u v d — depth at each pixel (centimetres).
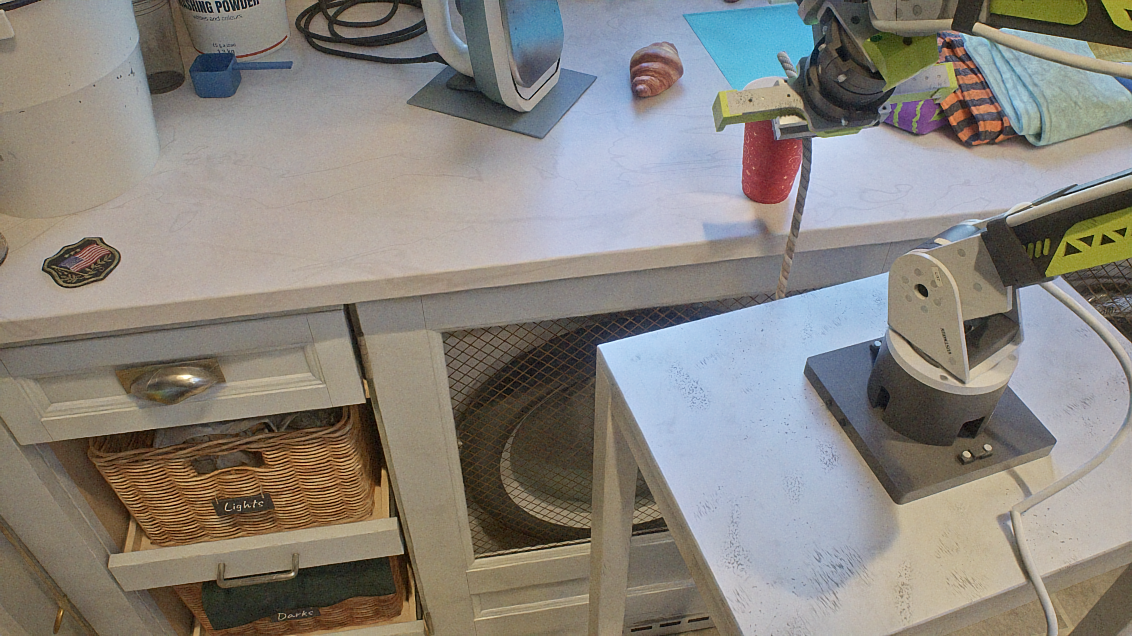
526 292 90.0
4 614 96.0
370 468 120.4
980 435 67.1
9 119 79.5
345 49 113.8
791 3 122.9
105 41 81.8
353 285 82.3
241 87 107.2
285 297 82.0
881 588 59.7
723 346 76.0
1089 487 65.4
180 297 80.4
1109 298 116.5
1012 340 64.0
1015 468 66.7
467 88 103.6
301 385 94.3
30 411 90.1
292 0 124.3
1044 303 79.7
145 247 85.6
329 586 125.3
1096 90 97.5
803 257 93.0
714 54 112.1
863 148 97.2
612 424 79.0
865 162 95.3
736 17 119.5
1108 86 98.7
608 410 77.6
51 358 85.6
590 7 122.0
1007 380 62.8
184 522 113.6
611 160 95.6
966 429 67.5
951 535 62.6
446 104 103.2
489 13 93.7
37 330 79.8
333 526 115.6
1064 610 155.4
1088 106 96.5
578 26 118.0
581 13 120.7
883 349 66.7
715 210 89.3
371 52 113.2
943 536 62.6
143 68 90.7
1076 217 49.3
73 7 76.9
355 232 87.0
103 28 81.0
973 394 62.2
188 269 83.2
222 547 113.3
